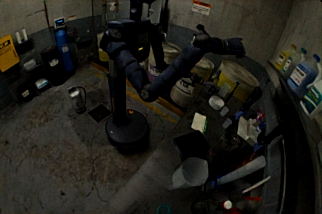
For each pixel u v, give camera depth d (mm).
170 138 673
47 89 2245
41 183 1151
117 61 524
